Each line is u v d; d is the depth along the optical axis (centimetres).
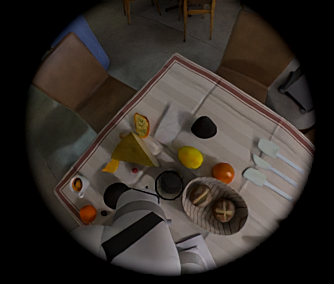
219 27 170.3
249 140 50.2
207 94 57.3
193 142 51.7
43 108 154.5
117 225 13.3
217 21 174.7
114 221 14.7
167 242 11.6
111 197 40.6
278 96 133.7
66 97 84.9
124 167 51.0
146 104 58.1
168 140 51.4
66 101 85.8
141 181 49.0
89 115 92.8
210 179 41.1
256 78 88.7
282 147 48.2
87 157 52.8
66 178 50.5
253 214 42.4
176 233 42.9
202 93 57.6
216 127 48.0
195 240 40.8
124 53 167.5
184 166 49.4
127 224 13.0
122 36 178.7
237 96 55.7
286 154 47.3
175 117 53.9
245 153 48.9
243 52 80.6
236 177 46.8
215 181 41.6
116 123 56.2
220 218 38.9
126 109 57.7
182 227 43.3
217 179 40.9
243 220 37.1
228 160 48.7
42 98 159.9
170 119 53.9
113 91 97.2
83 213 42.2
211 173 47.9
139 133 51.5
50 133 142.4
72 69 80.6
